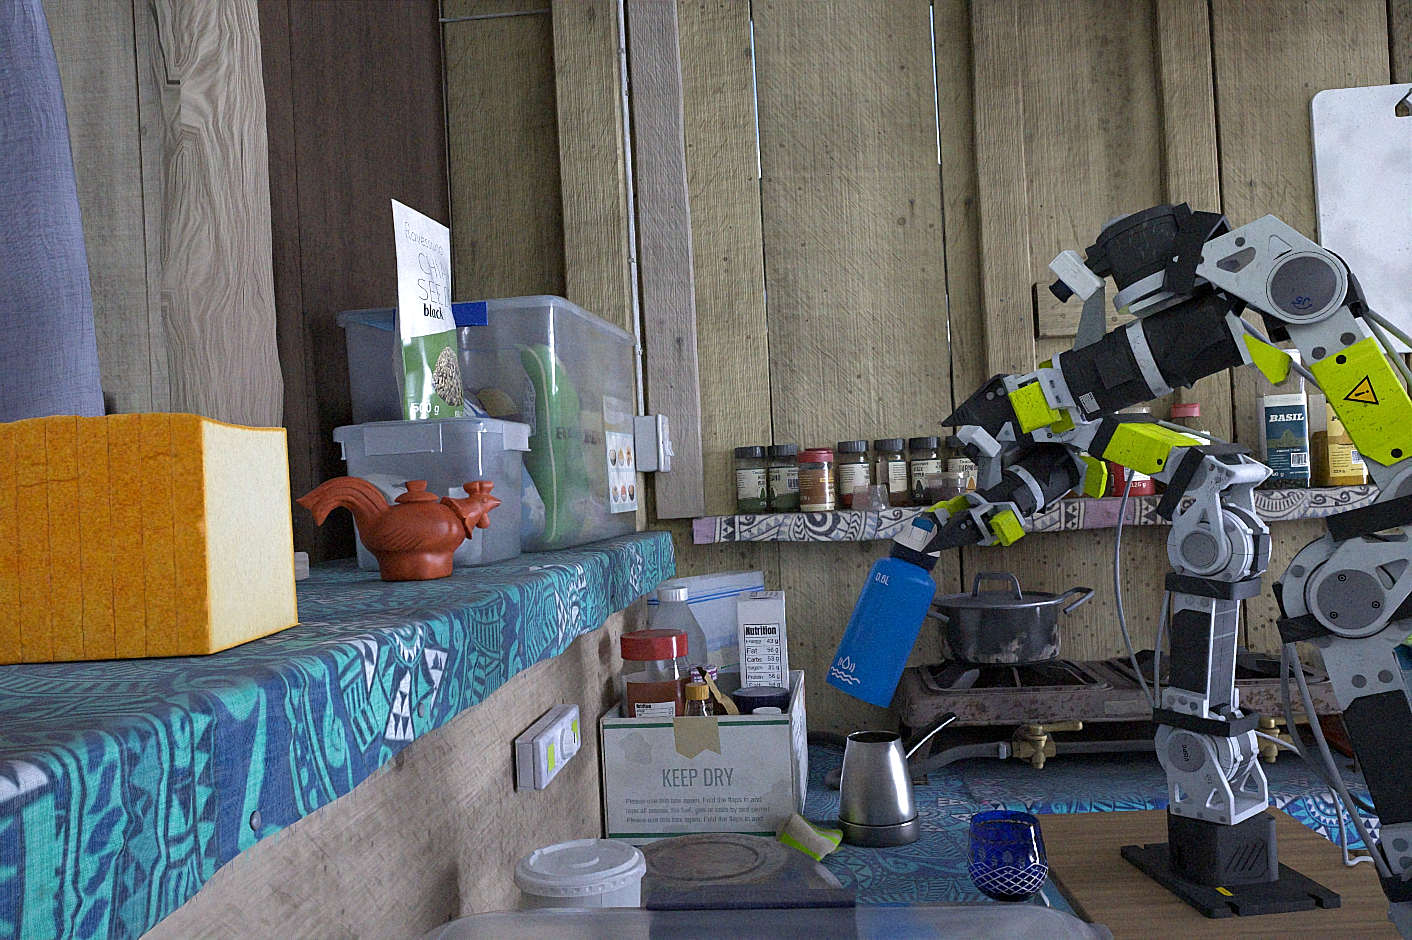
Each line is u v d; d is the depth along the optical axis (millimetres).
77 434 542
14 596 540
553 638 960
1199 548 1077
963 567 1845
